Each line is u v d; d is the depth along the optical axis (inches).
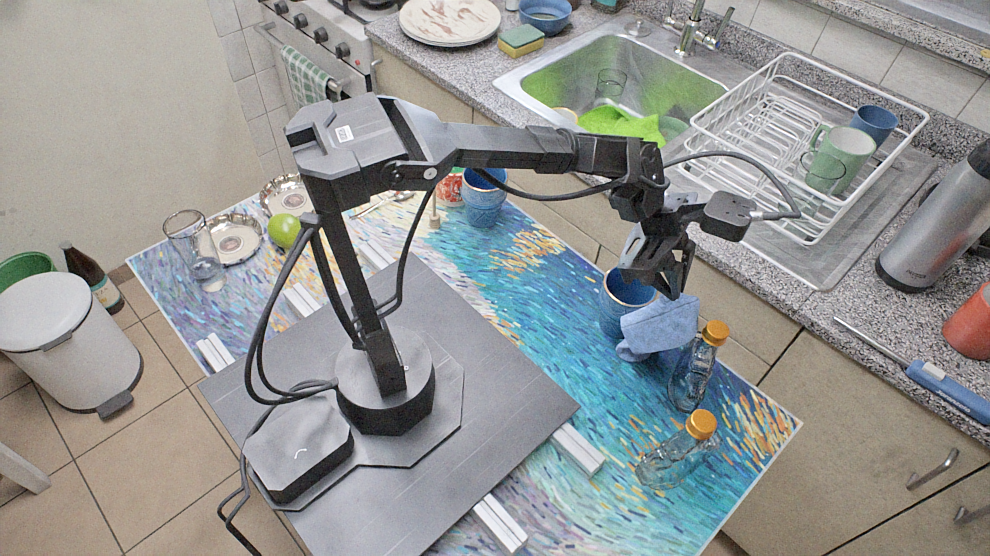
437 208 43.79
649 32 57.60
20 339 57.87
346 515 28.37
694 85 54.67
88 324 61.80
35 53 58.73
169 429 67.82
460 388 32.45
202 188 81.18
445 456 30.36
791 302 37.40
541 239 42.12
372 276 37.70
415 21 56.74
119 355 67.37
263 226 42.11
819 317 36.72
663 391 34.72
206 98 73.98
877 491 41.11
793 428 33.48
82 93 63.80
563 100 58.64
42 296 60.42
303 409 29.48
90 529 60.77
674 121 57.23
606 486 31.07
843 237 41.22
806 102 51.25
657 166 25.33
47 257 68.53
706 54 55.74
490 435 31.16
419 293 36.95
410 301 36.54
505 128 22.61
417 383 29.36
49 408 69.00
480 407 32.16
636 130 55.63
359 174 17.94
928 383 33.31
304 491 28.63
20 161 63.45
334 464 29.14
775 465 47.63
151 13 63.94
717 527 29.92
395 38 56.05
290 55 66.26
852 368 37.31
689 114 56.47
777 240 41.01
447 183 41.83
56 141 64.78
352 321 25.41
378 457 29.86
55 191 67.80
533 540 29.26
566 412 32.12
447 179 41.53
